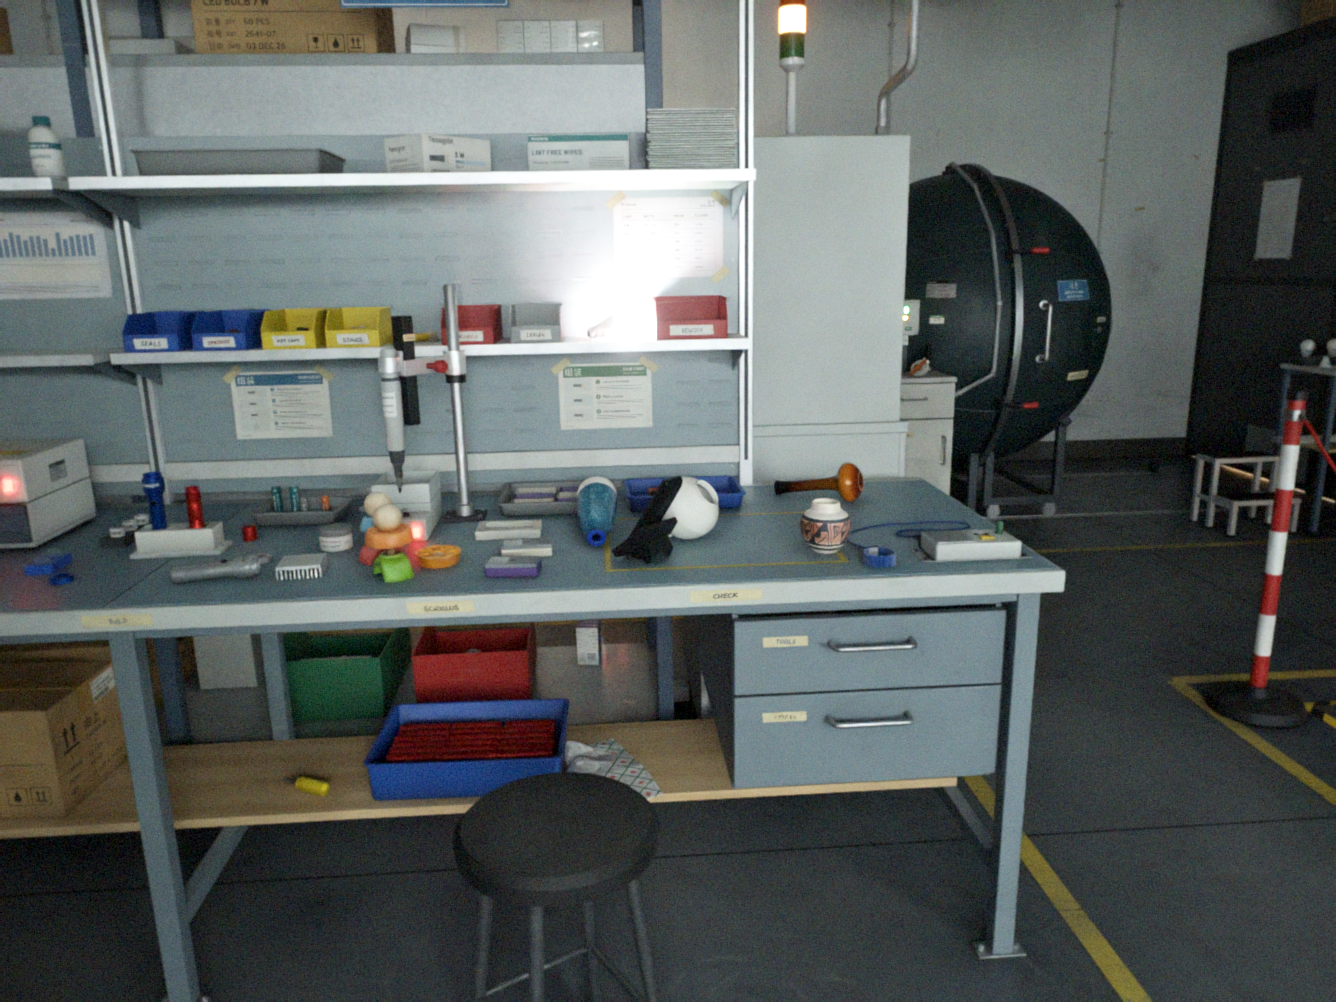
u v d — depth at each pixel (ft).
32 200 6.694
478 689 8.508
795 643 5.527
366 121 7.025
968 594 5.329
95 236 6.773
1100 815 7.579
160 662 7.867
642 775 7.000
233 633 5.231
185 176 5.996
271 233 6.857
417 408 6.108
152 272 6.861
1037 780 8.102
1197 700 9.487
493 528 6.303
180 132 6.953
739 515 6.590
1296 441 8.614
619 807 4.833
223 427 7.152
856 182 7.402
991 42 18.778
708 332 6.671
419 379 7.172
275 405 7.138
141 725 5.299
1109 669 10.242
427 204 6.887
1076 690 9.762
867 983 5.868
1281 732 8.833
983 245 14.548
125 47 7.818
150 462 7.112
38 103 6.843
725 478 7.263
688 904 6.619
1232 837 7.263
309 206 6.833
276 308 6.974
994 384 14.807
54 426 7.063
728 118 6.223
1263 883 6.728
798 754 5.697
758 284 7.530
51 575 5.557
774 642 5.517
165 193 6.520
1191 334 20.448
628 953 6.160
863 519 6.430
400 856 7.219
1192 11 18.911
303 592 5.185
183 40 16.639
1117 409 20.722
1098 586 12.808
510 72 7.018
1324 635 11.040
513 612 5.163
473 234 6.952
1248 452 15.537
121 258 6.766
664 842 7.332
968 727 5.736
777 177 7.351
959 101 18.994
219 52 7.246
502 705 7.554
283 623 5.086
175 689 7.930
